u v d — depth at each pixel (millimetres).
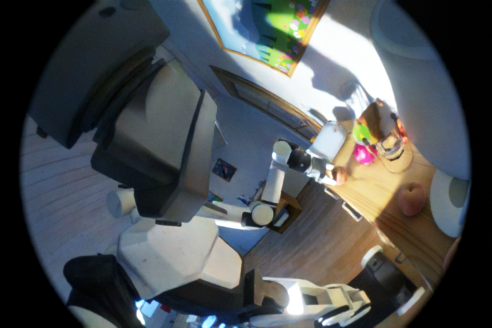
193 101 83
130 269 128
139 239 155
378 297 229
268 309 219
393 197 205
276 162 580
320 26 198
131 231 163
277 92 974
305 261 1267
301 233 1726
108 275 72
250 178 2535
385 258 380
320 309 207
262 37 383
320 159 503
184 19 357
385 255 430
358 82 321
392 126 128
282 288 296
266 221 438
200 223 298
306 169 485
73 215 446
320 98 655
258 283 272
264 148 2385
